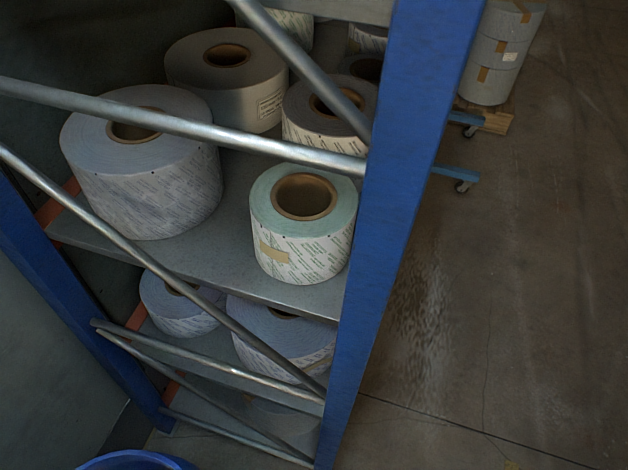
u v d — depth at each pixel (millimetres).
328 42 1096
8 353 720
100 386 1017
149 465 1006
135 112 370
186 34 990
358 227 356
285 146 345
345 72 853
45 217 693
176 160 581
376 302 430
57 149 711
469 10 211
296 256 568
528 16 2062
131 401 1186
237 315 912
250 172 774
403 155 289
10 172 637
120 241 553
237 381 971
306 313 600
